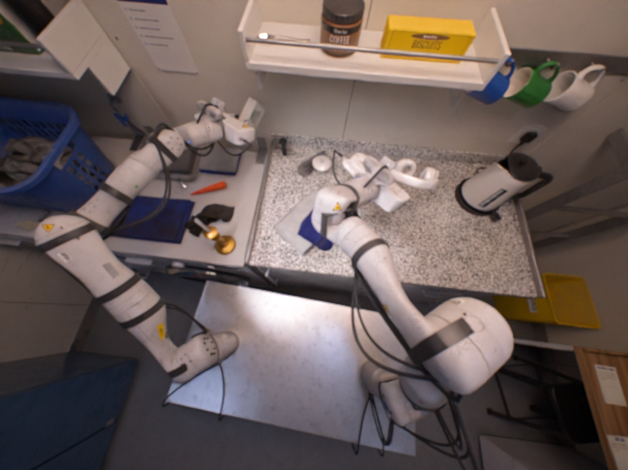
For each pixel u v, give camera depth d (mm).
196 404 809
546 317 1306
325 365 859
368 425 794
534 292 825
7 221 952
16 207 976
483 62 502
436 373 282
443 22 526
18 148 848
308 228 837
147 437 1377
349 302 1683
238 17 622
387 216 929
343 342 889
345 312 930
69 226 446
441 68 560
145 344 533
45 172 732
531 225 1555
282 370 851
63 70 626
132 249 915
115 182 521
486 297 1711
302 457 1356
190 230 942
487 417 1439
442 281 835
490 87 647
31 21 570
